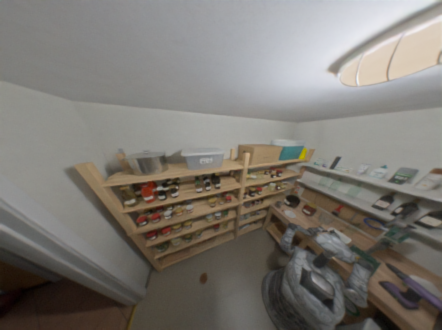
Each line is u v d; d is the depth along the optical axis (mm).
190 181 1115
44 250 442
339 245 553
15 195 359
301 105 610
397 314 551
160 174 713
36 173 422
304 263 653
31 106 435
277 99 517
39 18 166
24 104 417
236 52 228
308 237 957
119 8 151
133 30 183
